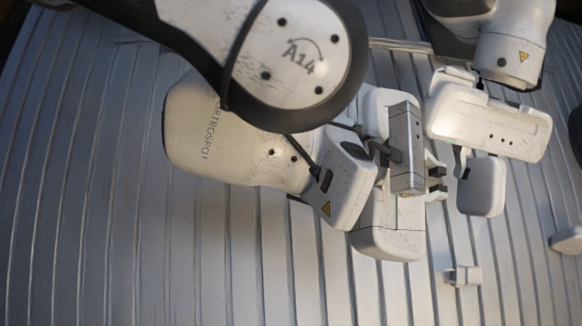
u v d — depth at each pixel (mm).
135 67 560
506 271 511
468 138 382
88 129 496
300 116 189
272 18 159
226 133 263
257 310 444
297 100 179
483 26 357
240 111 191
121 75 538
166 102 257
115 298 420
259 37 162
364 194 260
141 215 476
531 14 306
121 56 551
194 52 170
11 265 409
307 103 181
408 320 476
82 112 505
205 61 172
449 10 365
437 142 576
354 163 255
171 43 168
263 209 494
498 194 366
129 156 492
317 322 449
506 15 324
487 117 376
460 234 522
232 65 167
